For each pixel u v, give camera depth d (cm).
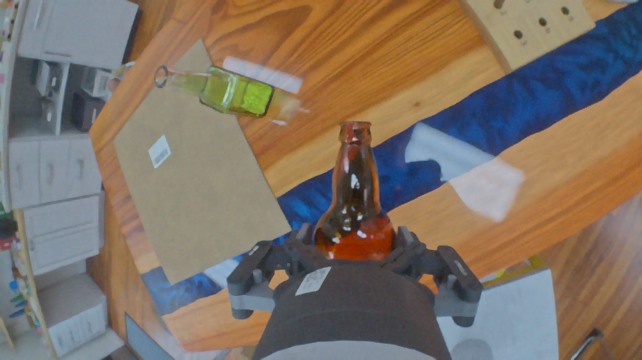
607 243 86.2
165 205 59.5
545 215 34.6
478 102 36.2
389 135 41.3
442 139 38.7
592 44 28.2
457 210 39.3
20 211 120.2
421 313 8.3
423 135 39.6
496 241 37.7
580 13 25.8
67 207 158.5
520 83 33.6
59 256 160.5
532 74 32.7
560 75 31.1
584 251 90.8
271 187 49.2
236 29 47.6
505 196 36.5
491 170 36.8
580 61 29.5
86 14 115.4
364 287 8.8
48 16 94.0
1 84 85.4
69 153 145.5
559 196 33.5
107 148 67.2
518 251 36.6
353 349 6.0
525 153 34.8
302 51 44.0
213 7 48.9
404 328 7.0
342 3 40.6
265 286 14.4
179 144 55.3
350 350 6.0
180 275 61.3
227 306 57.7
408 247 17.7
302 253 15.9
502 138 35.7
